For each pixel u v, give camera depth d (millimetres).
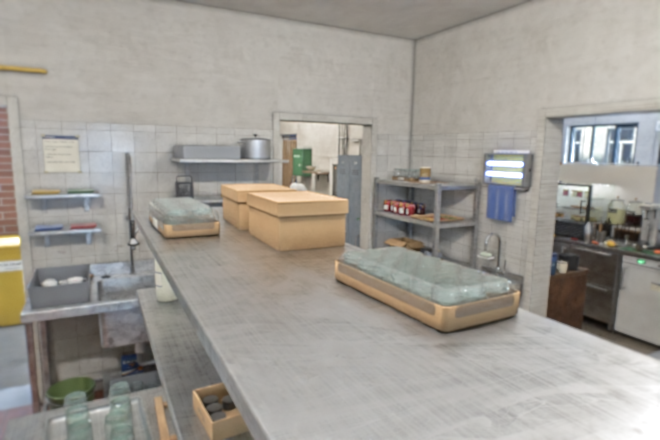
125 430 1507
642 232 4735
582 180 5514
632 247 4618
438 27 3833
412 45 4275
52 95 2996
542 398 418
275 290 728
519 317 626
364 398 413
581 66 2846
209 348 536
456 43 3799
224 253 983
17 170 2955
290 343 528
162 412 1578
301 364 477
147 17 3193
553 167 3191
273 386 431
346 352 507
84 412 1595
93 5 3031
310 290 731
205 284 754
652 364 490
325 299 688
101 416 1584
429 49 4104
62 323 3218
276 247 1024
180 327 1331
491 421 380
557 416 389
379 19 3633
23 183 2980
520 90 3260
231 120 3576
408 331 570
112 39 3112
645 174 4871
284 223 1006
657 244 4668
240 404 422
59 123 3035
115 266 3314
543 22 3065
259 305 656
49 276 2997
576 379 455
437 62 4020
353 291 730
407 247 4045
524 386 439
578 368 478
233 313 622
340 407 397
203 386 1001
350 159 4611
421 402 408
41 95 2968
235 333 554
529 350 520
